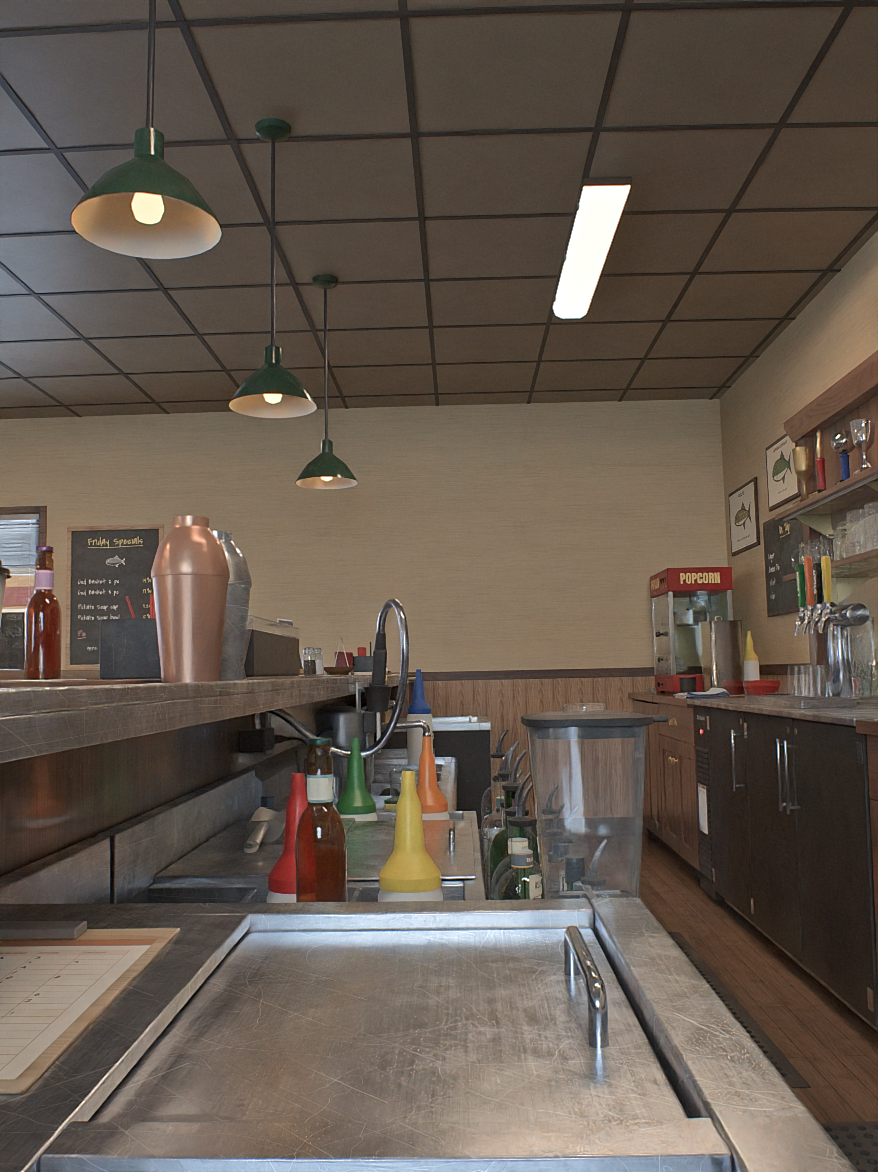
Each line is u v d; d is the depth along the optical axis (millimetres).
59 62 2770
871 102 3046
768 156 3379
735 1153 412
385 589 6425
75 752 1257
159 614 1094
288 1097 512
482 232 3951
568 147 3309
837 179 3544
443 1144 426
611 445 6469
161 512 6512
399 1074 540
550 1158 413
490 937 821
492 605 6396
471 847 1689
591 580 6393
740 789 3863
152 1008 611
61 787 1209
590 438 6477
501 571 6414
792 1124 435
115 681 991
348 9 2582
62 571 6495
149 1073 545
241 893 1429
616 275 4398
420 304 4720
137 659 1358
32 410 6405
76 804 1255
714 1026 561
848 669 3632
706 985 635
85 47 2706
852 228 3950
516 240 4031
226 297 4575
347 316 4858
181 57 2768
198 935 787
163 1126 447
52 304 4598
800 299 4715
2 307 4614
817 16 2630
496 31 2687
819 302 4642
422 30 2677
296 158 3345
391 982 705
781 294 4659
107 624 1364
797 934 3213
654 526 6413
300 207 3704
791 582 5097
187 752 1776
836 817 2861
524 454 6479
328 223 3833
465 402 6460
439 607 6404
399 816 1359
